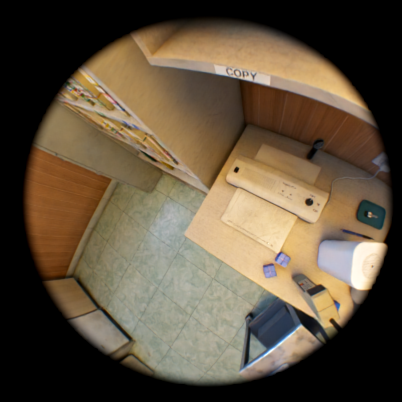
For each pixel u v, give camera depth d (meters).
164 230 1.575
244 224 0.623
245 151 0.717
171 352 1.316
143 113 0.293
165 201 1.636
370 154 0.481
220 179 0.723
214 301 1.320
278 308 0.998
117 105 0.326
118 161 1.189
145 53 0.178
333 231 0.561
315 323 0.924
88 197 1.608
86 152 0.949
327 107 0.436
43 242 1.332
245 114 0.701
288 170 0.618
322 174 0.610
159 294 1.460
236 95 0.562
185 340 1.310
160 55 0.175
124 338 1.358
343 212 0.563
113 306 1.566
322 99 0.123
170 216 1.587
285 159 0.629
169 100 0.329
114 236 1.727
